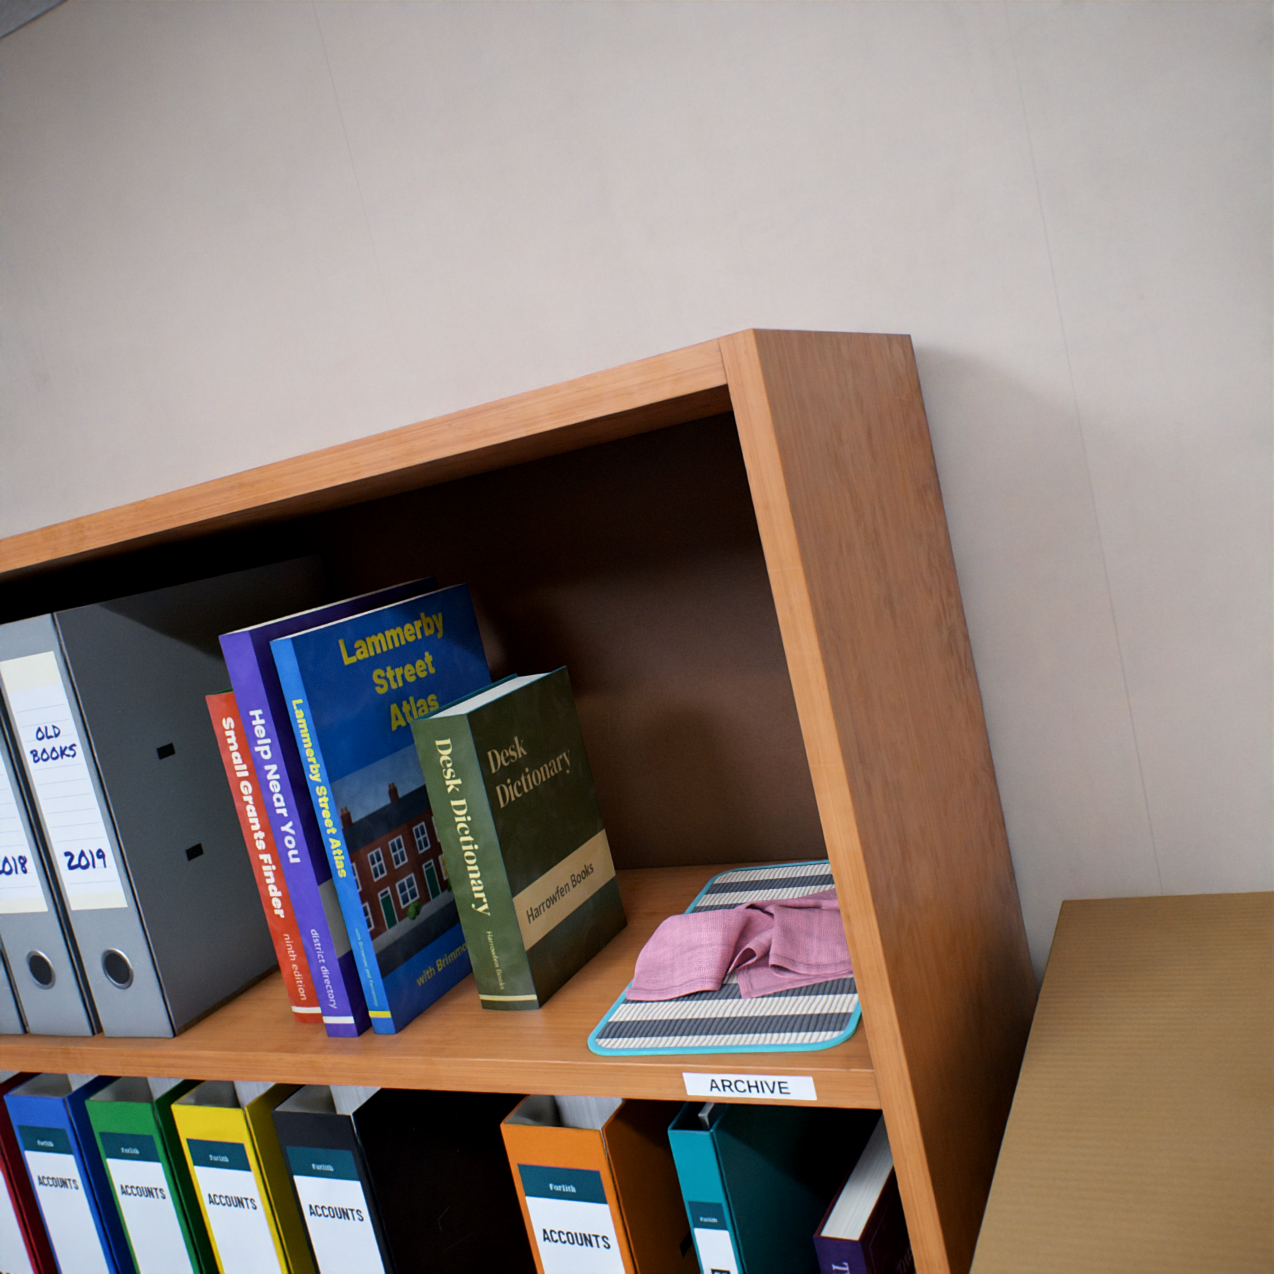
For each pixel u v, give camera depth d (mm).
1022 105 793
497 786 774
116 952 880
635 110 908
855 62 833
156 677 907
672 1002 740
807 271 878
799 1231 787
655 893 948
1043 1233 513
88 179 1158
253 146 1067
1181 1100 583
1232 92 741
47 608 1218
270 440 1129
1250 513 786
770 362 571
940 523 834
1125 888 872
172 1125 916
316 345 1083
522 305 984
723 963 747
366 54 998
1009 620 868
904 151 831
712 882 936
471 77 961
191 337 1144
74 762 856
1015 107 796
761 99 866
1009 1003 813
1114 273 791
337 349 1074
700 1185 706
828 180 858
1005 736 887
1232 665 810
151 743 894
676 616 952
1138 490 812
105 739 859
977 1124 701
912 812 673
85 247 1178
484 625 1034
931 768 722
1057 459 830
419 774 850
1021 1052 824
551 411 613
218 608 971
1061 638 855
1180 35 747
